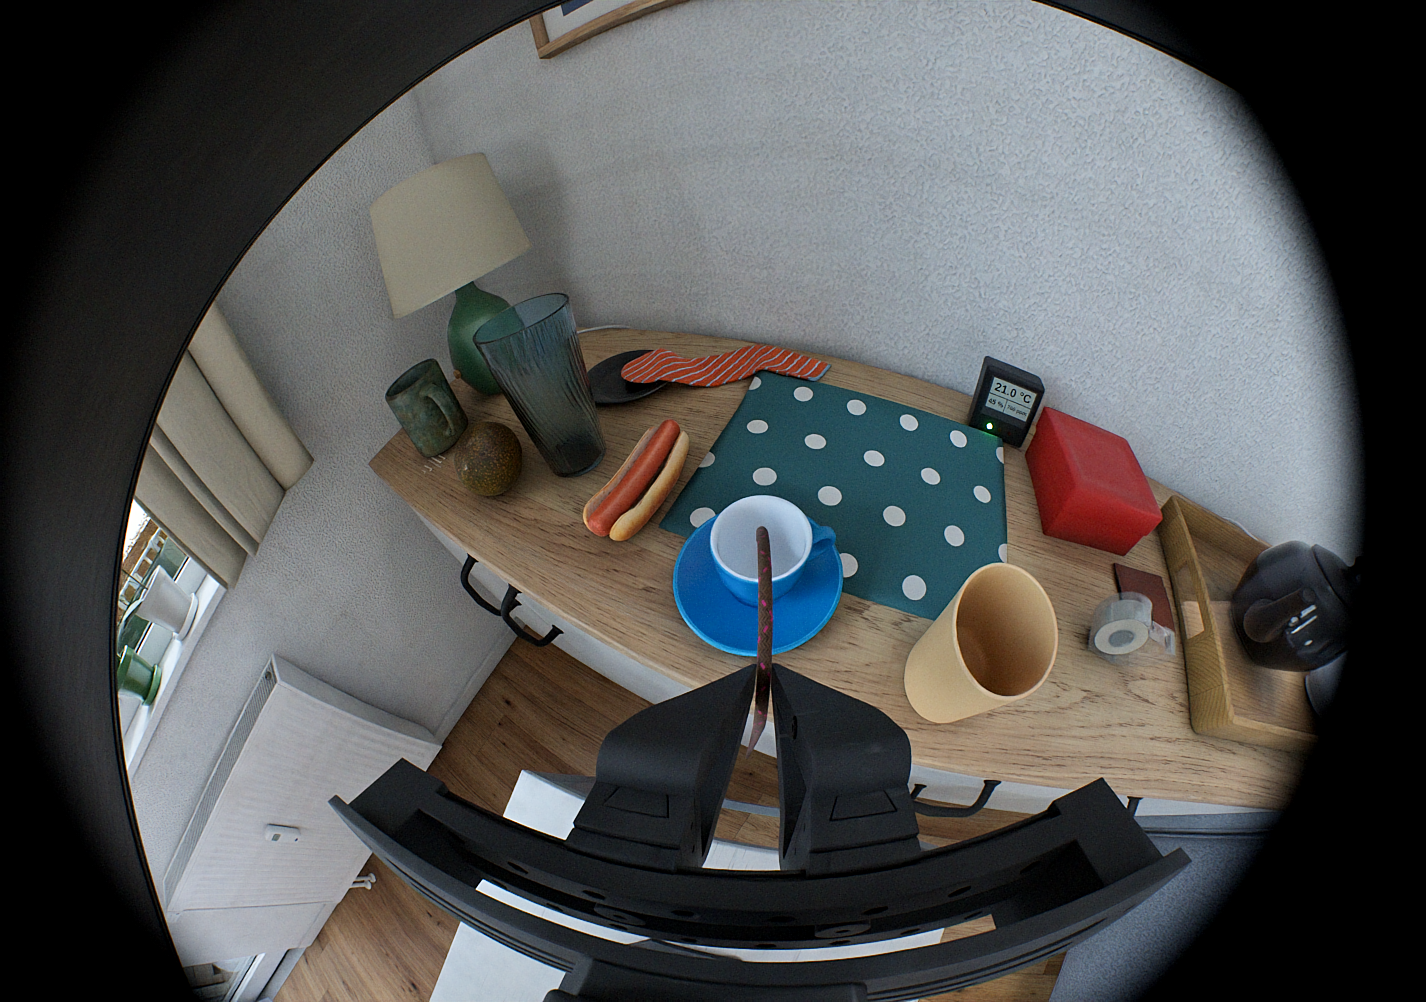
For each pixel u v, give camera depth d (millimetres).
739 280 456
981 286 275
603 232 485
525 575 312
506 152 408
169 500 157
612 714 931
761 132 277
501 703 977
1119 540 170
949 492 286
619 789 56
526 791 282
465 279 352
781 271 416
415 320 609
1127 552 168
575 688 995
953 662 136
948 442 317
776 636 231
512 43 224
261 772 260
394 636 728
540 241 545
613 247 501
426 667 829
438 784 51
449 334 452
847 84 183
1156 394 161
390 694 716
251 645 361
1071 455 197
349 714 497
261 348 325
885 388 394
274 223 246
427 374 393
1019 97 90
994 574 159
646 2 149
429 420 418
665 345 530
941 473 301
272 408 311
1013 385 258
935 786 304
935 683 154
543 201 474
